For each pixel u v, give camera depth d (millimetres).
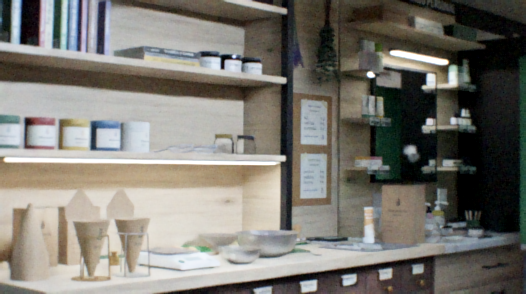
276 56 2757
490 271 3272
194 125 2686
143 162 2528
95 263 1905
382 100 3312
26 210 1892
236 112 2829
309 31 3126
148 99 2548
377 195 3412
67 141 2170
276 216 2727
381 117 3286
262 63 2800
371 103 3250
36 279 1858
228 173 2794
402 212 2886
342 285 2503
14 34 2013
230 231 2794
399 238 2893
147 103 2545
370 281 2619
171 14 2623
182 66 2385
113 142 2259
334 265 2421
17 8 2020
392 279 2709
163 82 2594
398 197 2902
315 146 3122
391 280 2705
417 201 2888
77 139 2175
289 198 2704
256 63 2819
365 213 2888
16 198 2204
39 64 2241
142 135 2334
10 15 2013
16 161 2207
